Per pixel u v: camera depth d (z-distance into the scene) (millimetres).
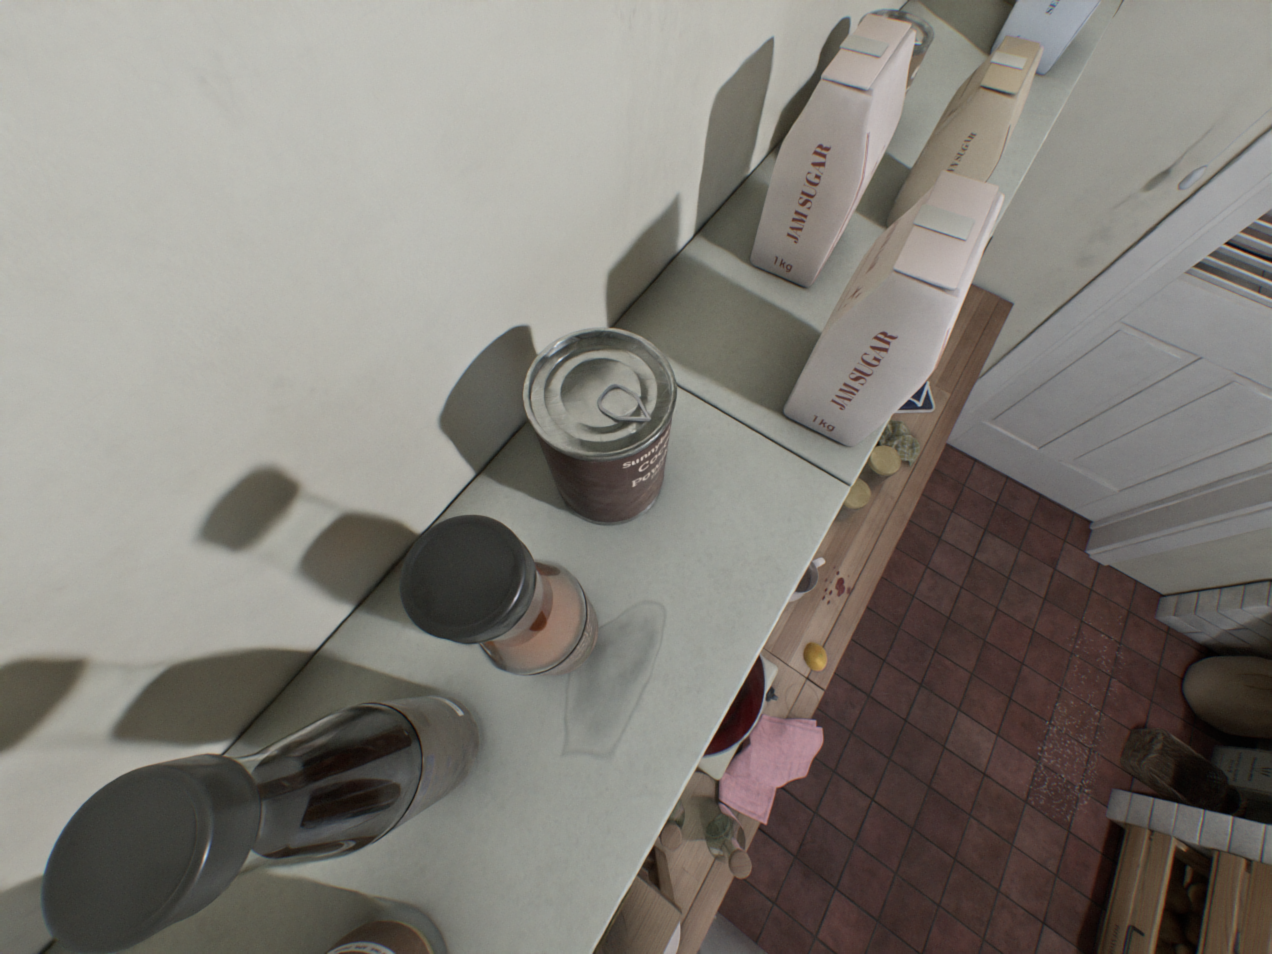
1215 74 927
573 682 312
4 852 207
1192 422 1579
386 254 205
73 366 140
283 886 268
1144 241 1163
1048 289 1379
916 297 248
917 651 1901
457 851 276
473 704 306
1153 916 1394
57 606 172
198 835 114
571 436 251
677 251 465
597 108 265
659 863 819
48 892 109
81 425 149
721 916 1514
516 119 224
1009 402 1922
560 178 271
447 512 356
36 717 187
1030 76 369
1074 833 1674
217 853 116
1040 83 585
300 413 212
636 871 274
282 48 141
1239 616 1715
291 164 158
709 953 1197
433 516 353
